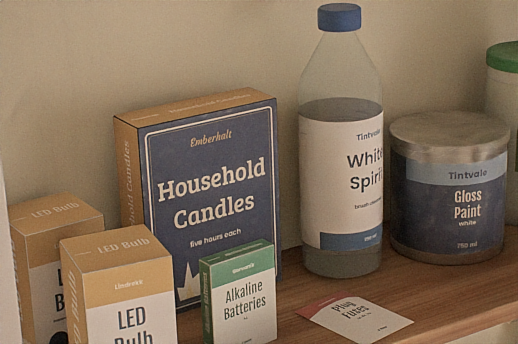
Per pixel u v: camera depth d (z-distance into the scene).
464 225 1.046
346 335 0.939
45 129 0.942
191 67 0.998
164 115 0.943
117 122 0.943
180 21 0.980
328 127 0.990
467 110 1.185
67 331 0.904
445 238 1.051
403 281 1.033
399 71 1.123
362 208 1.018
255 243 0.913
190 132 0.942
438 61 1.146
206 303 0.894
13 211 0.906
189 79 1.000
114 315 0.813
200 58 1.000
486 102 1.139
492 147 1.029
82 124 0.958
